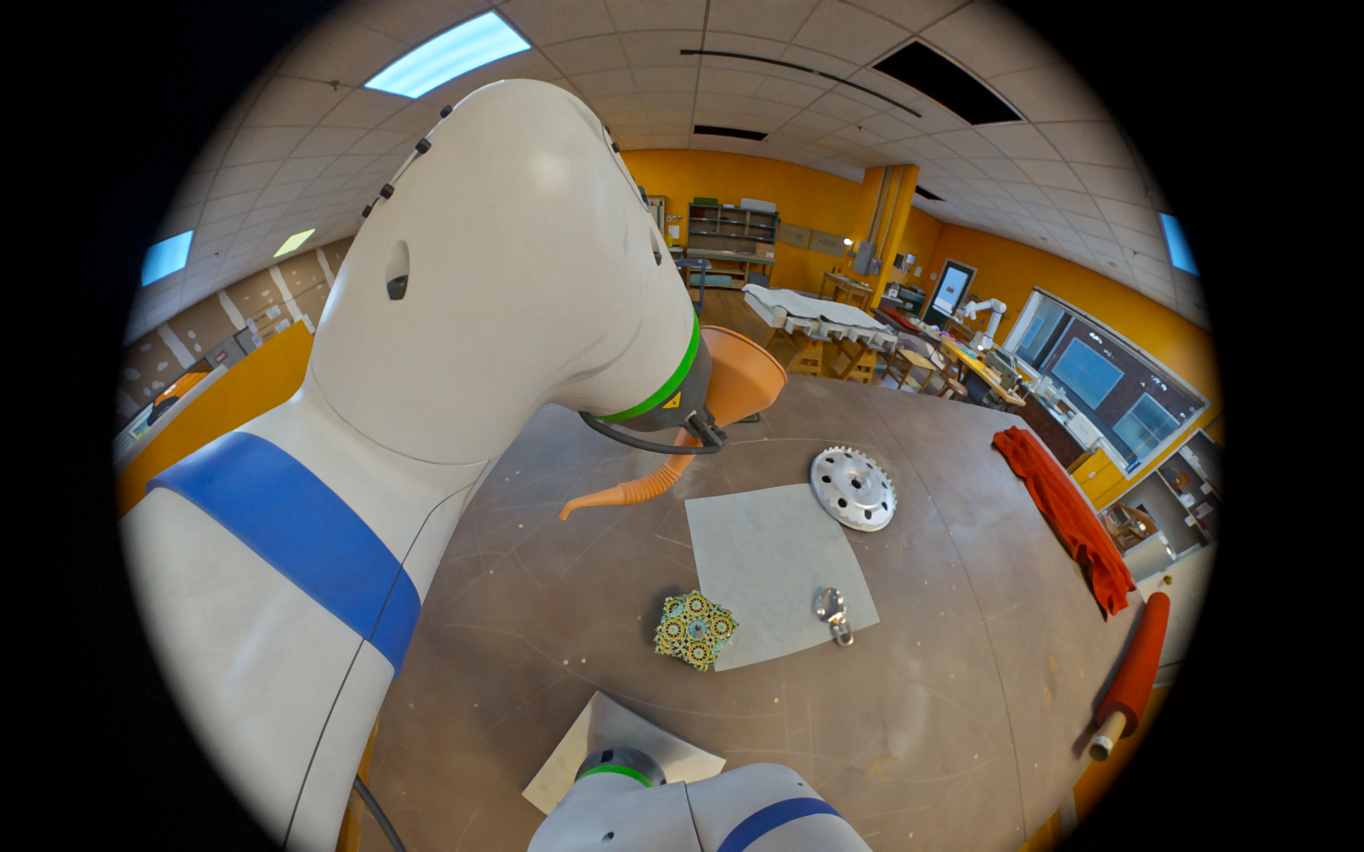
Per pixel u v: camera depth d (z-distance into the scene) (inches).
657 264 3.29
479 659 14.18
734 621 17.14
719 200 161.87
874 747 9.30
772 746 10.95
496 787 7.67
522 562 20.30
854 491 24.69
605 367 3.79
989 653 11.10
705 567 20.71
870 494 23.93
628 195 2.30
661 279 3.49
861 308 137.10
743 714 12.81
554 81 38.77
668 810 4.69
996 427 35.92
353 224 89.11
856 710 11.69
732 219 172.72
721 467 28.13
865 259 120.90
